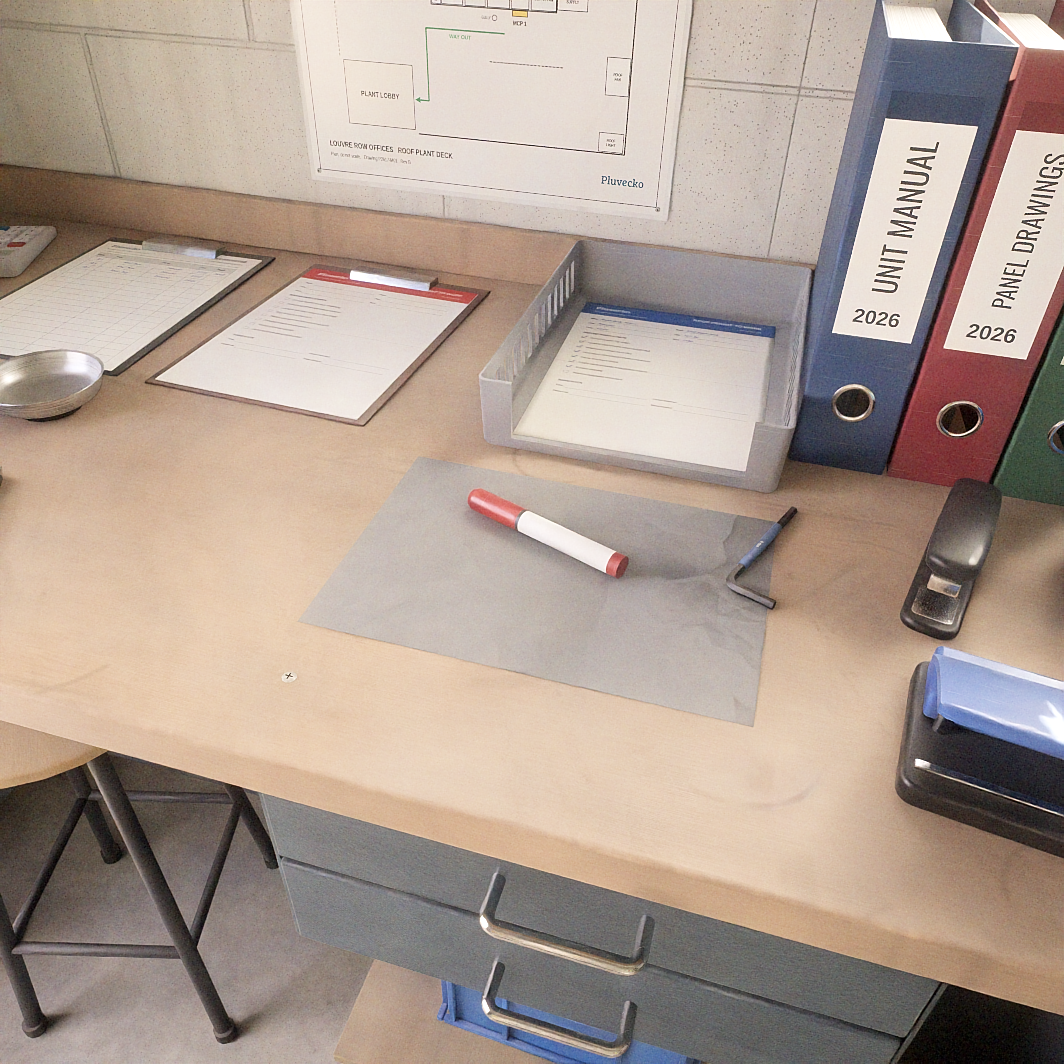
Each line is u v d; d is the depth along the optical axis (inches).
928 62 21.98
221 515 26.32
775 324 37.73
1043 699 17.98
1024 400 26.62
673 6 33.41
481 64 36.53
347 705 20.64
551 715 20.56
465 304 38.55
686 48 34.12
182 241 42.91
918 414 27.37
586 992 25.32
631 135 36.53
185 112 41.57
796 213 36.64
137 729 20.11
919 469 28.44
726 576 24.64
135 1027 48.06
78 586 23.67
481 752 19.67
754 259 37.66
